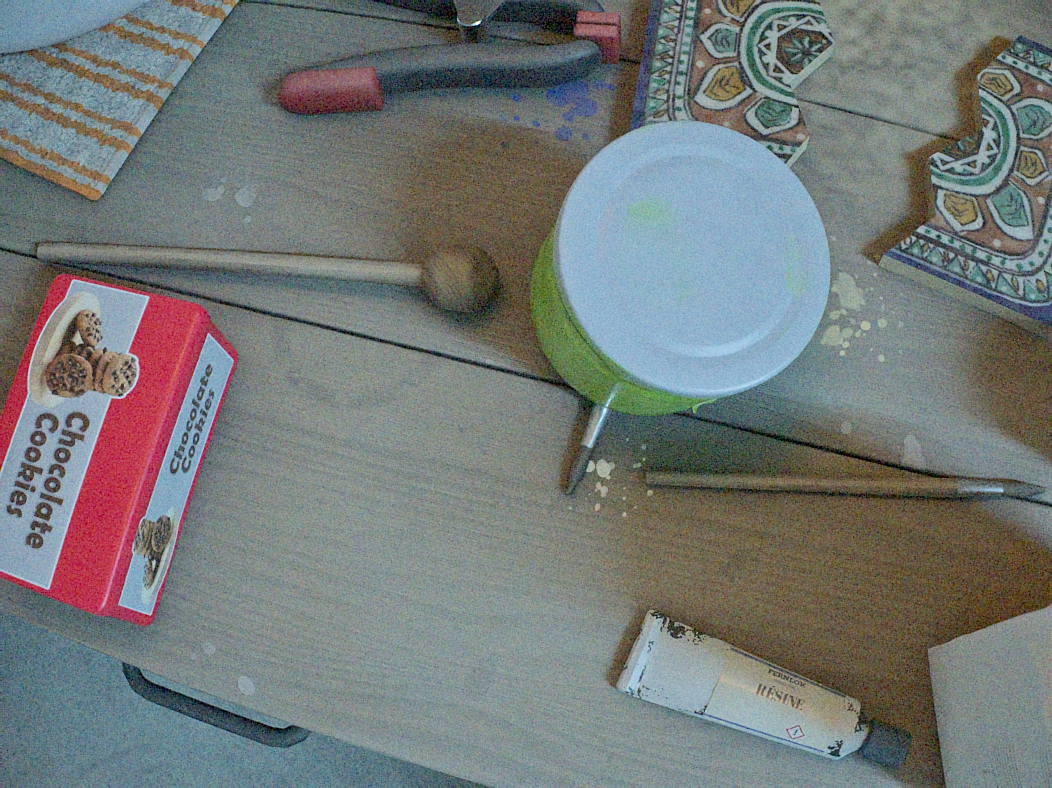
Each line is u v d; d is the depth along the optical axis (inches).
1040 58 18.51
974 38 19.15
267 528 16.44
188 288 17.77
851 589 16.00
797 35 18.63
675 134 14.17
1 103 19.01
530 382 17.11
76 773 46.73
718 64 18.44
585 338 13.80
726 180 14.25
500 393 17.06
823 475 16.40
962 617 15.81
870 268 17.63
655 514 16.42
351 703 15.59
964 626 15.77
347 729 15.46
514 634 15.89
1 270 18.01
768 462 16.64
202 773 46.85
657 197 14.00
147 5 19.59
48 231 18.23
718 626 15.87
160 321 15.49
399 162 18.41
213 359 16.31
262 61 19.23
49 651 48.65
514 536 16.35
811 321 14.27
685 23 18.73
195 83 19.13
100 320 15.52
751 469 16.61
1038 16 19.35
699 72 18.38
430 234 17.96
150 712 47.75
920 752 15.19
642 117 18.10
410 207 18.13
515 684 15.66
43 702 47.82
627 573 16.15
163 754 47.11
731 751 15.29
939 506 16.36
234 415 17.03
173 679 15.71
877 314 17.37
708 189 14.17
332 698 15.61
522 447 16.78
